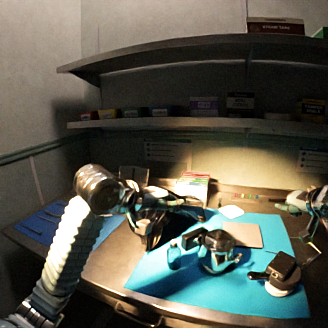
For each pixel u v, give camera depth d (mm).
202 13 795
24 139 832
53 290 263
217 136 986
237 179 1026
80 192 270
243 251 562
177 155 1106
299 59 658
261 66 793
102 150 1296
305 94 754
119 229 720
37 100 872
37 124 897
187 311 382
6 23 587
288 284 344
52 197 1038
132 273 506
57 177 1069
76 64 814
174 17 849
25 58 745
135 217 302
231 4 728
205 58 829
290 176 907
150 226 278
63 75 1010
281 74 769
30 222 742
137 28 936
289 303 350
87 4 972
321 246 512
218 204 842
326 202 253
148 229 272
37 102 874
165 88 1006
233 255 482
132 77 1049
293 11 629
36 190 926
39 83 862
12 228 690
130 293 438
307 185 883
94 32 1029
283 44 521
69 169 1161
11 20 605
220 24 788
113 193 279
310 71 706
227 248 453
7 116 723
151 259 560
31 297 262
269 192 908
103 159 1317
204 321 360
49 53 876
